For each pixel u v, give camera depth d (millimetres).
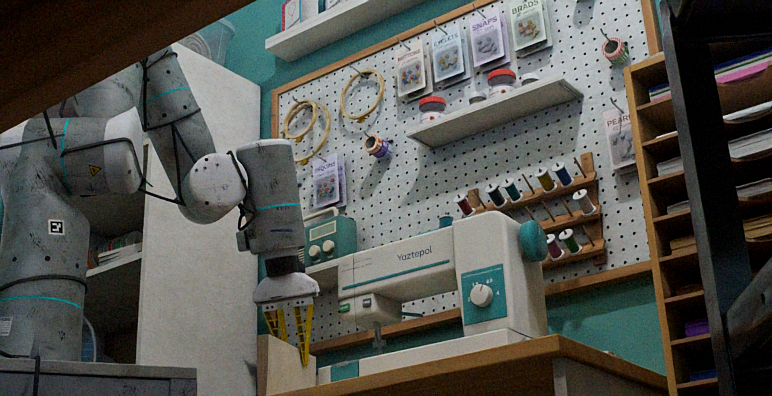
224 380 2269
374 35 2471
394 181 2258
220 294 2332
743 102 1531
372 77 2397
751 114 1447
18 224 1429
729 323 947
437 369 1385
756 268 1495
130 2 532
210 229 2363
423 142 2184
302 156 2465
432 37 2257
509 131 2103
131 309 2541
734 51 1521
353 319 1825
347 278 1839
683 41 1129
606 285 1883
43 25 583
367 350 2196
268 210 1706
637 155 1520
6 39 607
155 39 524
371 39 2474
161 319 2167
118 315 2585
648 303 1828
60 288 1406
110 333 2733
